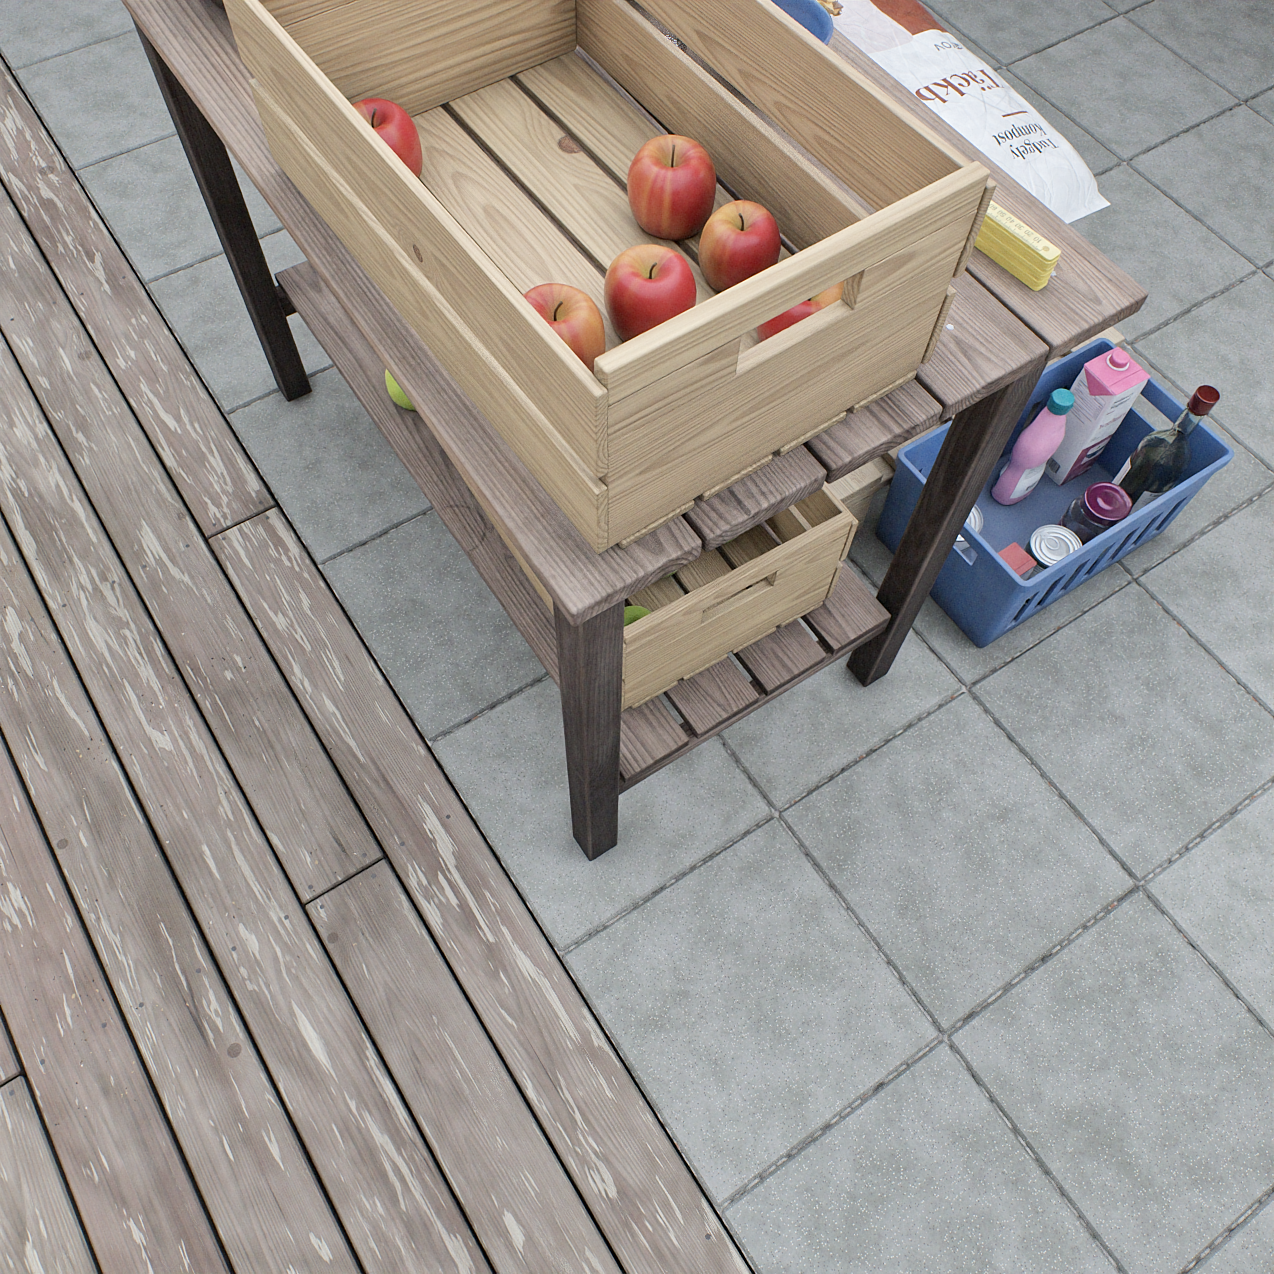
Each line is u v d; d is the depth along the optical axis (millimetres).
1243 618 1652
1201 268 2006
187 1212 1238
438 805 1476
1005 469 1682
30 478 1711
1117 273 921
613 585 761
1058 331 887
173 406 1786
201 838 1444
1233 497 1759
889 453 1608
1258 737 1558
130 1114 1284
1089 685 1590
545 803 1480
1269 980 1396
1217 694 1589
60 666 1558
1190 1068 1342
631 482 714
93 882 1413
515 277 888
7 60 2196
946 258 745
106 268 1929
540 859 1443
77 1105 1287
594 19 981
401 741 1518
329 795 1478
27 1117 1280
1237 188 2114
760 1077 1323
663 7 888
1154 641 1628
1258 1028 1367
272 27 762
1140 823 1492
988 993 1378
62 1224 1229
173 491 1707
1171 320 1949
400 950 1383
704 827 1470
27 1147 1265
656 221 885
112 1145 1268
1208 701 1583
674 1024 1350
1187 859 1469
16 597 1609
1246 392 1867
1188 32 2348
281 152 906
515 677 1570
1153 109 2220
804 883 1438
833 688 1576
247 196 2026
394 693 1602
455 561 1660
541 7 973
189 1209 1240
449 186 937
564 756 1513
